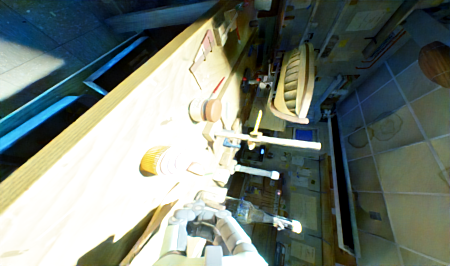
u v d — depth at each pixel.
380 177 1.565
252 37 0.577
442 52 0.934
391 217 1.351
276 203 1.865
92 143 0.123
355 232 1.381
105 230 0.153
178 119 0.236
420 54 1.051
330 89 2.395
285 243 1.803
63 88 0.483
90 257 0.144
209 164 0.453
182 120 0.248
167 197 0.247
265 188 2.218
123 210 0.170
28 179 0.099
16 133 0.383
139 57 0.651
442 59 0.916
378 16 1.485
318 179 2.183
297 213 1.969
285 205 1.941
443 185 1.047
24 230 0.095
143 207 0.203
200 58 0.248
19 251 0.095
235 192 1.742
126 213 0.176
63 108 0.413
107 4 0.711
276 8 1.285
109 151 0.138
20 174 0.104
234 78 0.445
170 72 0.194
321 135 2.607
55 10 0.559
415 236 1.134
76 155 0.114
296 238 1.812
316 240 1.768
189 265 0.109
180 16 0.610
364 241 1.576
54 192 0.106
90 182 0.128
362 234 1.622
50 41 0.564
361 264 1.547
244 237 0.150
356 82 2.306
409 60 1.547
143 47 0.659
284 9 1.337
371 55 1.689
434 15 1.197
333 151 2.045
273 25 1.412
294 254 1.725
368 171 1.746
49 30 0.556
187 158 0.189
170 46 0.211
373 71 2.067
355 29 1.634
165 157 0.169
